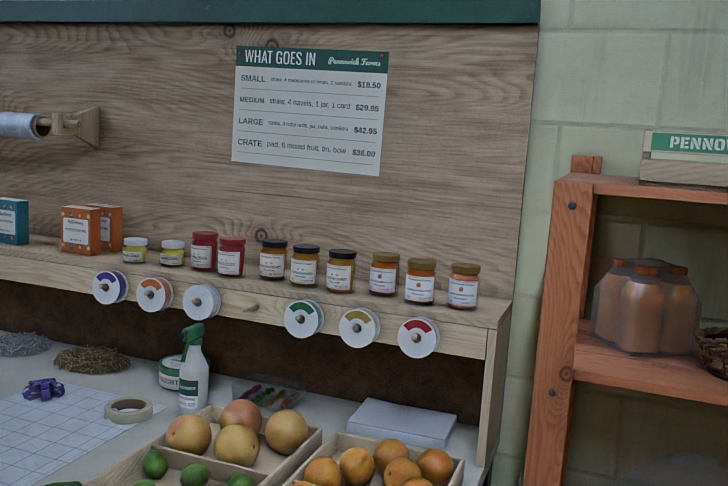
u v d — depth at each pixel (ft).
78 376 6.154
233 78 5.960
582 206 3.791
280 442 4.768
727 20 4.662
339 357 5.955
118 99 6.404
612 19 4.909
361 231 5.723
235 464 4.476
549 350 3.952
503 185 5.270
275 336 6.150
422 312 4.902
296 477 4.320
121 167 6.488
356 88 5.582
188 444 4.587
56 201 6.811
